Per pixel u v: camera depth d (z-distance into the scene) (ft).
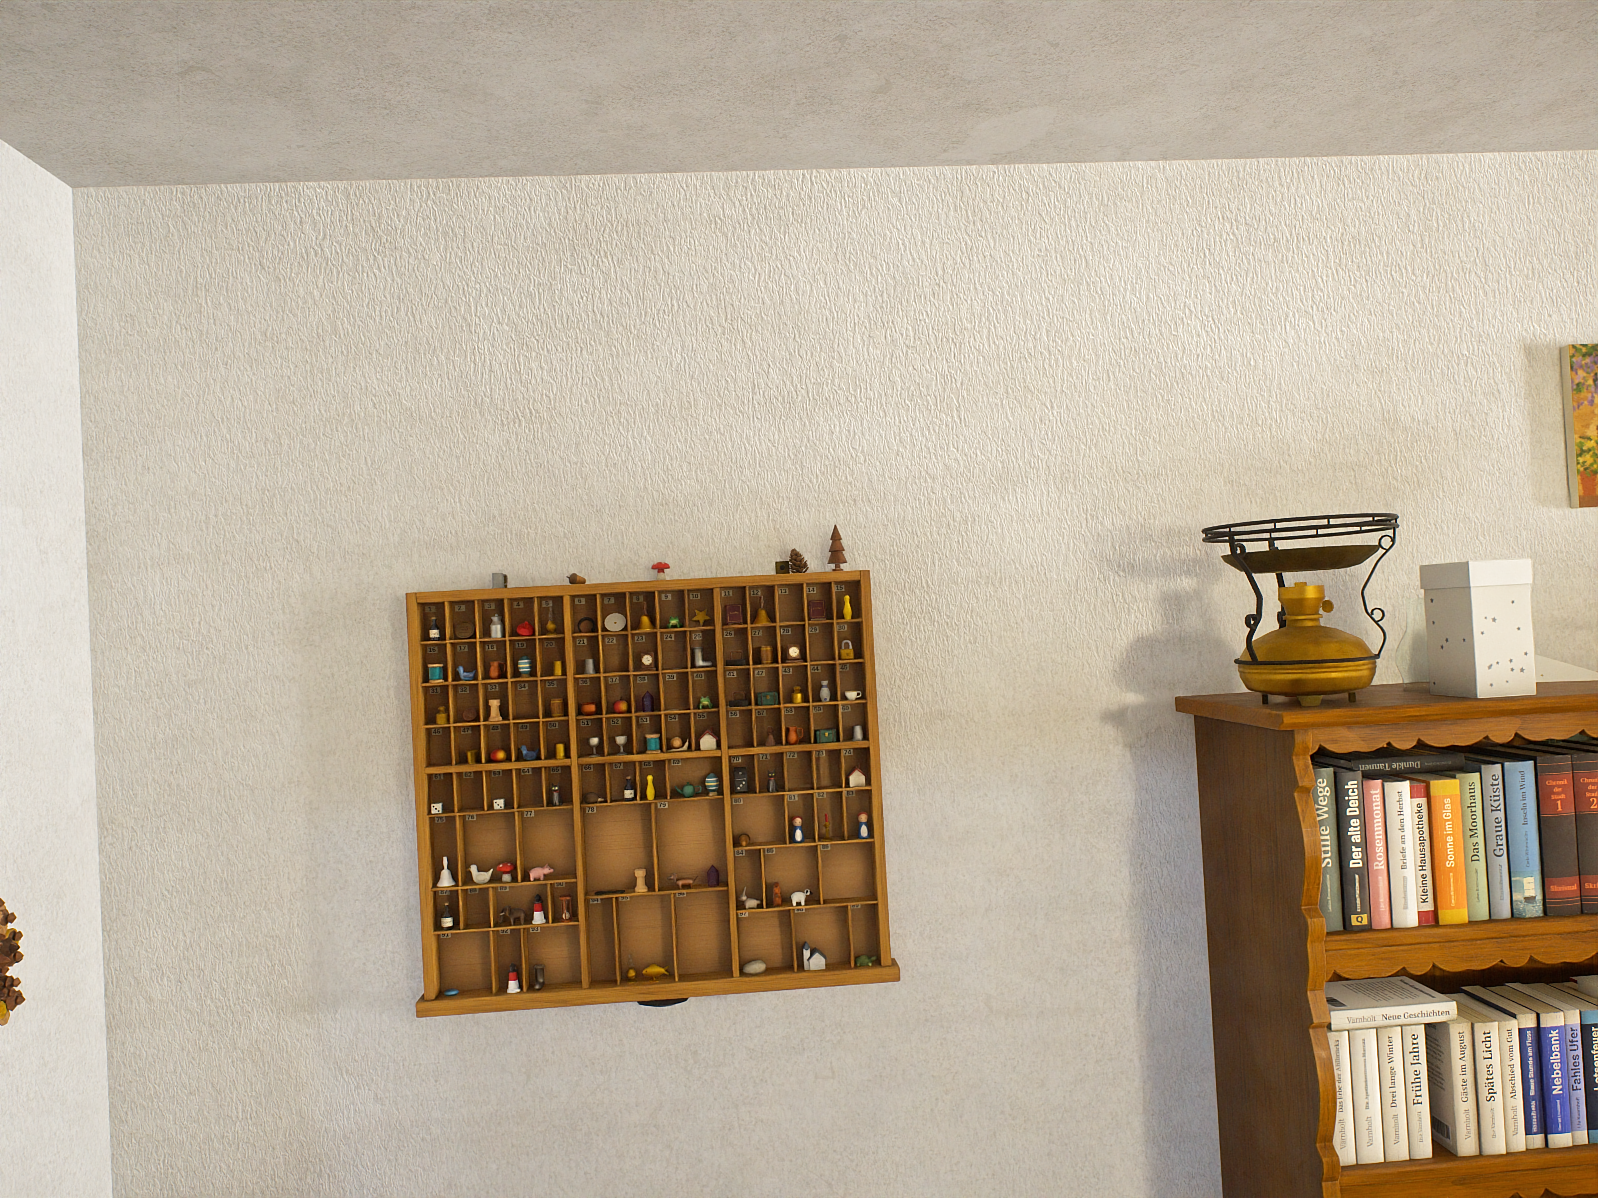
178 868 5.776
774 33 4.668
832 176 6.094
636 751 5.822
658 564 5.859
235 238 5.869
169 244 5.846
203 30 4.419
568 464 5.960
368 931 5.833
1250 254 6.245
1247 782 5.561
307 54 4.638
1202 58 5.077
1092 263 6.182
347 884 5.832
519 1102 5.865
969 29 4.718
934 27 4.687
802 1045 5.973
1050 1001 6.070
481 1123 5.850
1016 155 6.045
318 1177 5.787
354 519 5.877
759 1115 5.949
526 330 5.961
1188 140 5.968
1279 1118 5.410
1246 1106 5.755
